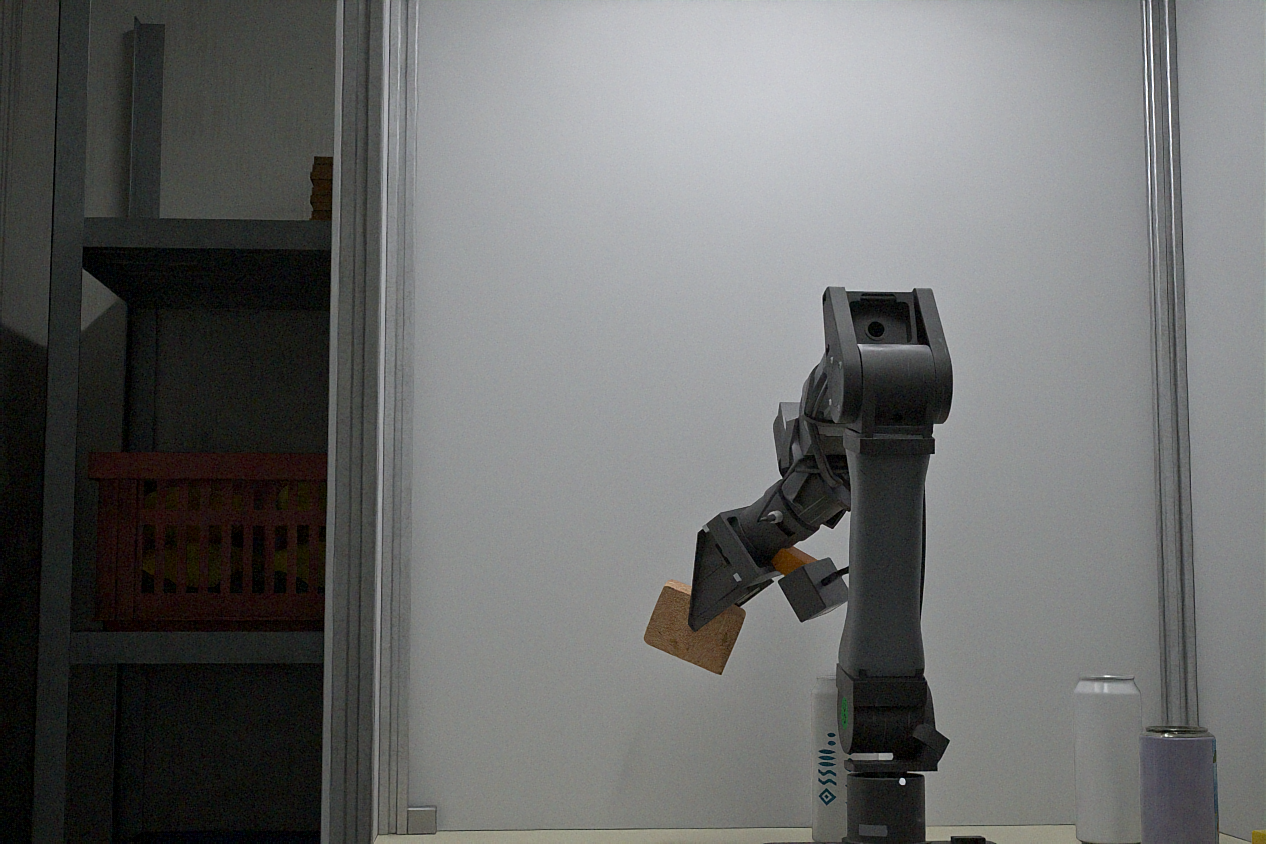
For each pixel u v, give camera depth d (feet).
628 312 6.366
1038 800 6.304
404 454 6.152
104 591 6.515
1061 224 6.529
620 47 6.464
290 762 7.720
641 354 6.354
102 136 7.944
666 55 6.475
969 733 6.309
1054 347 6.479
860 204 6.476
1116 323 6.507
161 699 7.710
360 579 4.252
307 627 6.571
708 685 6.253
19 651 7.296
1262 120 5.801
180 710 7.711
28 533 7.418
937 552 6.367
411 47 6.301
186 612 6.527
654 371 6.352
